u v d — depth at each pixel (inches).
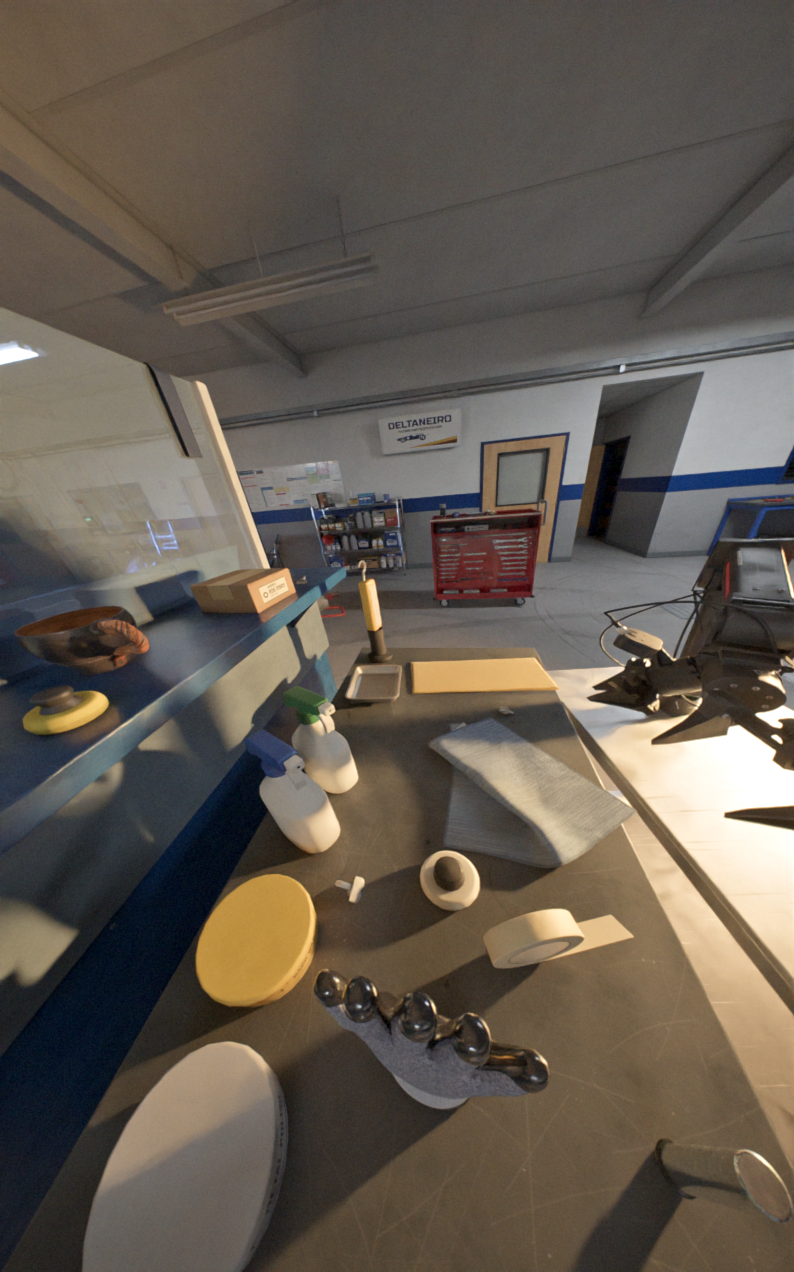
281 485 196.80
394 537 188.93
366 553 213.12
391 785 21.12
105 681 16.93
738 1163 6.30
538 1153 9.16
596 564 183.60
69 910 15.56
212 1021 12.05
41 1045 15.09
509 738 24.05
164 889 21.47
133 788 18.71
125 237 73.43
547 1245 8.05
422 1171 9.06
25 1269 8.30
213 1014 12.22
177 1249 7.57
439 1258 8.01
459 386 154.31
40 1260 8.39
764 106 66.61
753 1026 24.00
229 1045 10.38
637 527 195.31
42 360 142.54
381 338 150.70
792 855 16.69
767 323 130.52
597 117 65.82
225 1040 11.59
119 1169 8.57
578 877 15.37
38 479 220.83
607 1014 11.40
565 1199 8.54
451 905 14.25
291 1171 9.22
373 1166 9.18
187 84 54.99
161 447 195.84
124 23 47.56
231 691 26.94
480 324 143.88
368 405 167.34
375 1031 7.28
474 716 26.75
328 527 192.22
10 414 199.15
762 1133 9.15
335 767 19.38
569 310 137.19
